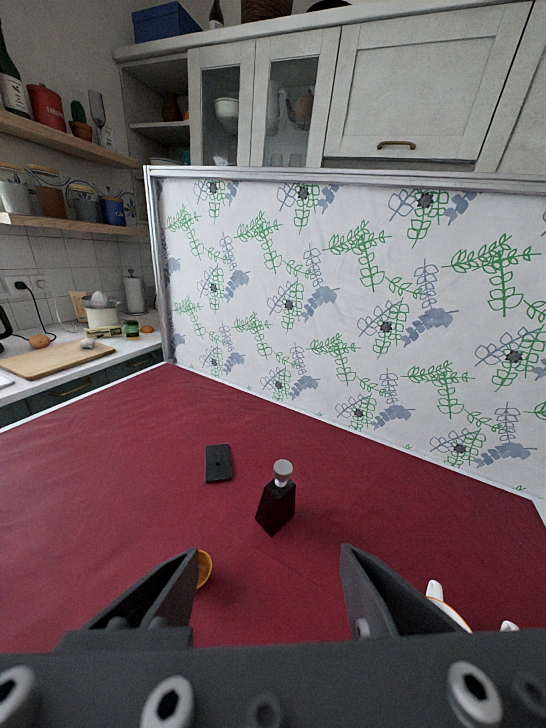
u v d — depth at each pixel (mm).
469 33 783
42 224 1044
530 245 554
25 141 1063
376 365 804
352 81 943
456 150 897
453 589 500
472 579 520
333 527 586
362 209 666
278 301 870
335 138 1024
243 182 773
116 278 1590
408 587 80
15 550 466
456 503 687
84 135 1134
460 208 582
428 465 806
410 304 700
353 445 848
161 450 726
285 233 775
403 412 823
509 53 767
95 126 1197
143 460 687
